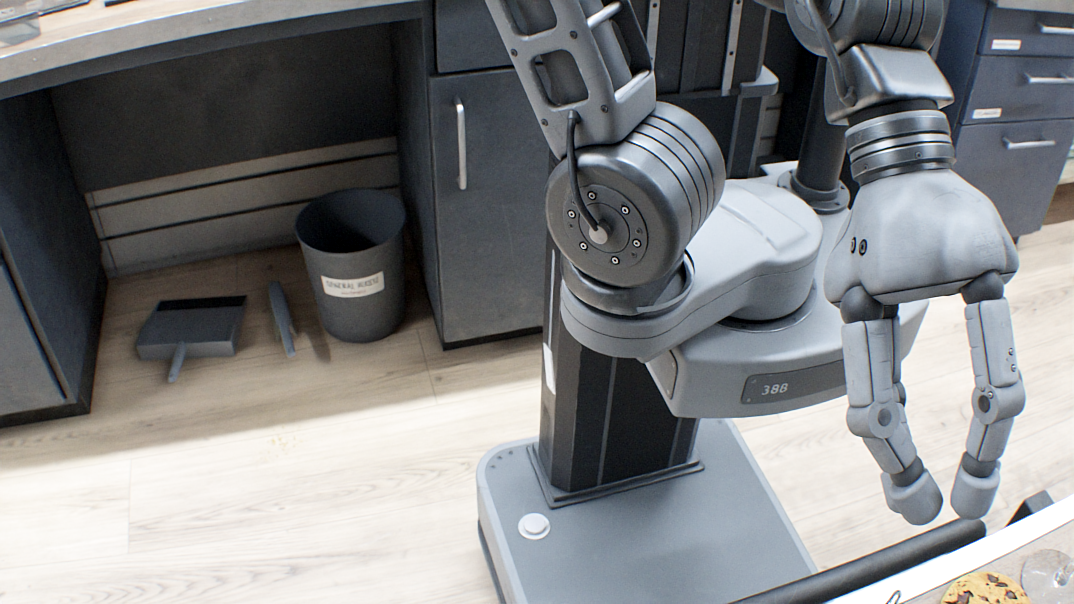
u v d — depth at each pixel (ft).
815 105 2.832
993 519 5.014
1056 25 5.422
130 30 3.726
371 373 6.046
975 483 1.201
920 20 1.295
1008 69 5.596
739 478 4.352
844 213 3.016
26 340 4.761
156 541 4.878
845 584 1.931
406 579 4.788
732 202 2.560
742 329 2.526
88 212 6.276
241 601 4.608
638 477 4.293
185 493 5.178
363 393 5.899
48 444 5.406
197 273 6.875
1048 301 6.751
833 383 2.583
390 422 5.703
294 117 6.249
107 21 3.759
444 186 4.974
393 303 6.175
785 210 2.585
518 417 5.759
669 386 2.580
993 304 1.151
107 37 3.705
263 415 5.717
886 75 1.257
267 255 7.060
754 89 2.916
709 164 2.042
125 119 5.798
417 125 5.232
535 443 4.453
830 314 2.589
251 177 6.665
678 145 1.981
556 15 1.786
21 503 4.994
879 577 1.957
